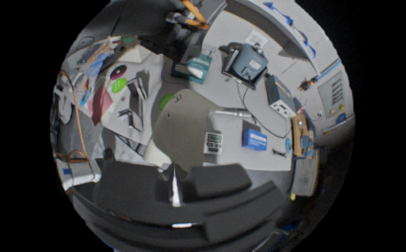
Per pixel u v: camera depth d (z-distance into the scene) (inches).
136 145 40.38
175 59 3.67
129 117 8.75
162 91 14.40
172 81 15.40
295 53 10.19
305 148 21.20
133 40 8.84
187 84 16.01
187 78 15.77
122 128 11.09
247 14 9.81
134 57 12.69
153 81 14.43
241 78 19.46
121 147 12.82
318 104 21.24
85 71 8.93
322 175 70.73
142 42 3.18
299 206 61.35
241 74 17.89
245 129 16.74
